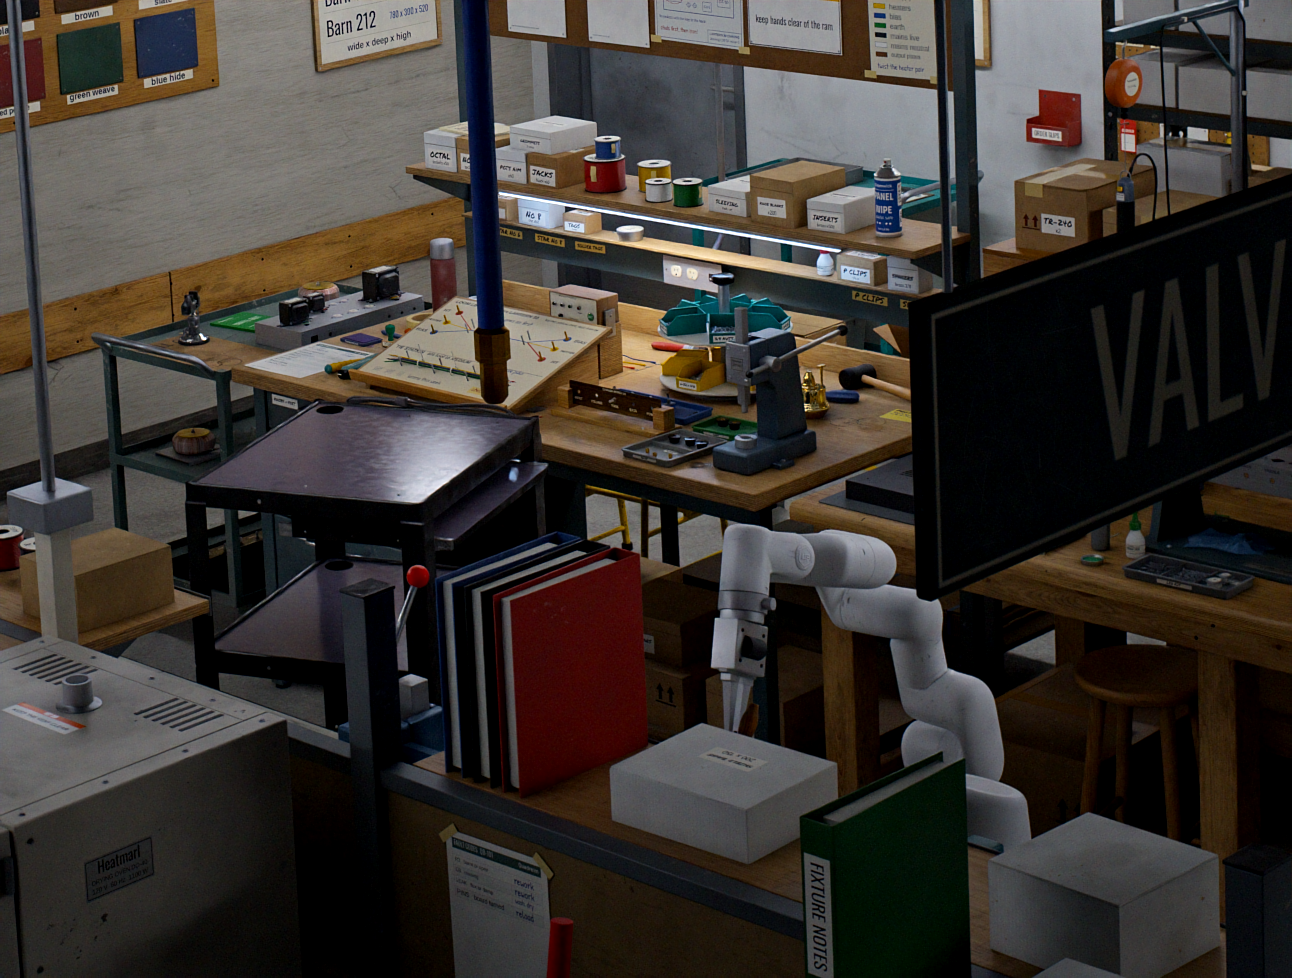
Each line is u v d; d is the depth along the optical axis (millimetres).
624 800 4555
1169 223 1949
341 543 7856
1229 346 2004
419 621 7030
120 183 10886
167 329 9428
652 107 11992
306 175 11454
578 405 8153
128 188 10911
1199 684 6747
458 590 4714
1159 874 4039
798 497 10250
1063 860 4095
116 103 10829
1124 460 1935
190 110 11068
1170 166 7997
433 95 11847
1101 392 1913
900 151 10987
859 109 11088
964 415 1824
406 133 11769
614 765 4567
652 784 4512
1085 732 7511
